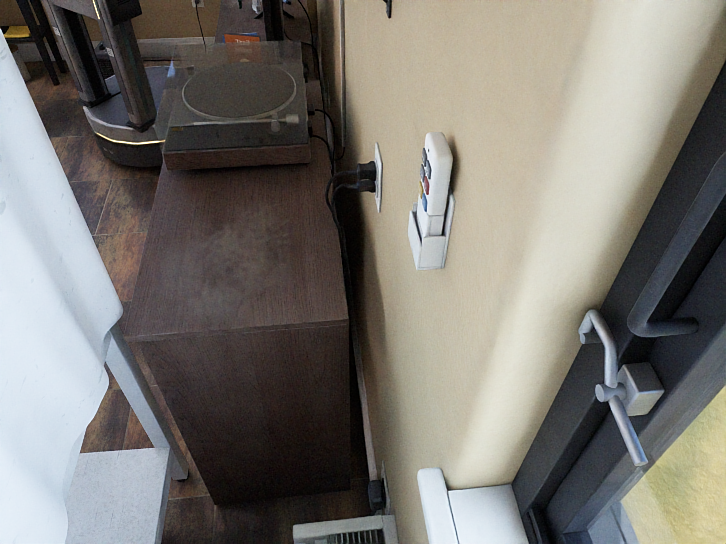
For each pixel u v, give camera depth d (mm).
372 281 1306
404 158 758
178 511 1608
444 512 619
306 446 1421
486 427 533
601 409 445
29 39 3079
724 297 308
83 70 2546
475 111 430
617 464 438
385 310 1096
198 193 1315
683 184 309
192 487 1656
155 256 1169
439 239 541
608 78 274
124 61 2310
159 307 1074
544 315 411
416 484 865
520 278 383
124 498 1401
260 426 1320
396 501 1150
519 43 335
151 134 2568
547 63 299
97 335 1032
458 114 478
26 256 753
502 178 382
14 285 732
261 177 1361
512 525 610
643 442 413
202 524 1584
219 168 1384
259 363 1134
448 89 505
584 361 441
